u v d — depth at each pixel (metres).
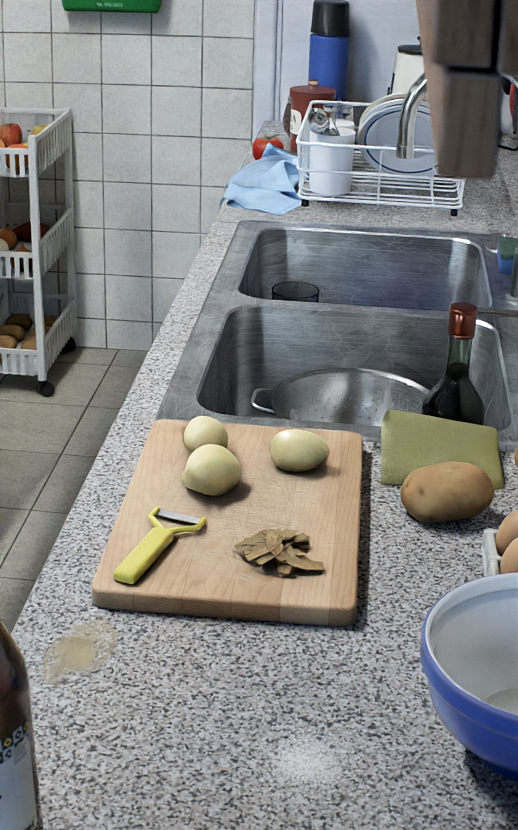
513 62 0.353
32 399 3.526
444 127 0.364
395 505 1.223
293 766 0.872
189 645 1.003
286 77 2.821
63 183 3.659
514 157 2.605
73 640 1.003
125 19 3.422
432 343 1.716
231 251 1.930
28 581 2.674
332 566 1.081
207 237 2.006
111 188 3.650
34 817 0.743
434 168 2.225
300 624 1.034
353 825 0.818
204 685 0.955
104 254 3.748
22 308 3.826
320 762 0.876
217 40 3.423
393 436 1.326
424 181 2.300
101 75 3.504
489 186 2.368
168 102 3.517
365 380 1.667
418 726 0.915
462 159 0.368
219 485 1.171
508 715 0.782
